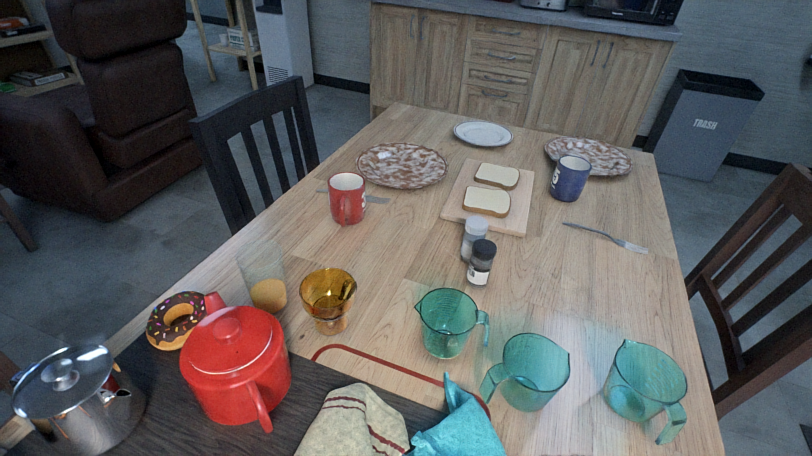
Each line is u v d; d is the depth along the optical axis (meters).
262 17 3.240
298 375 0.597
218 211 2.148
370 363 0.622
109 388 0.472
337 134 2.982
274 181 2.417
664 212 1.013
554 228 0.931
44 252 1.827
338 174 0.883
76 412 0.444
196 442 0.514
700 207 2.471
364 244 0.845
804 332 0.741
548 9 2.450
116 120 1.766
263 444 0.517
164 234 1.975
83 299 1.628
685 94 2.490
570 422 0.566
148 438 0.515
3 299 1.605
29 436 0.508
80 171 1.798
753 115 2.730
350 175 0.892
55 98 2.059
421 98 2.912
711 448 0.549
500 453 0.506
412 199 0.992
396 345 0.651
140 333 0.640
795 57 2.482
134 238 1.938
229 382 0.482
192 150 2.354
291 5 3.198
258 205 2.213
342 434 0.488
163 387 0.570
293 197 0.968
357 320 0.686
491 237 0.890
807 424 1.386
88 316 1.564
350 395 0.542
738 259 1.019
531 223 0.941
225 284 0.733
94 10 1.465
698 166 2.700
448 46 2.635
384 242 0.854
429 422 0.553
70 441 0.459
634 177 1.150
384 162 1.122
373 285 0.753
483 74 2.659
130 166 2.082
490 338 0.673
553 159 1.166
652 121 2.974
